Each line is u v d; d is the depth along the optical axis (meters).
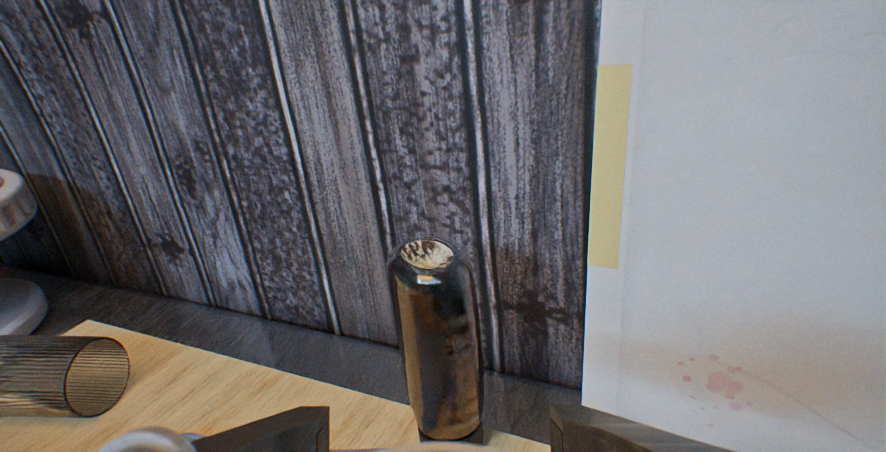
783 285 0.343
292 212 0.577
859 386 0.342
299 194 0.562
